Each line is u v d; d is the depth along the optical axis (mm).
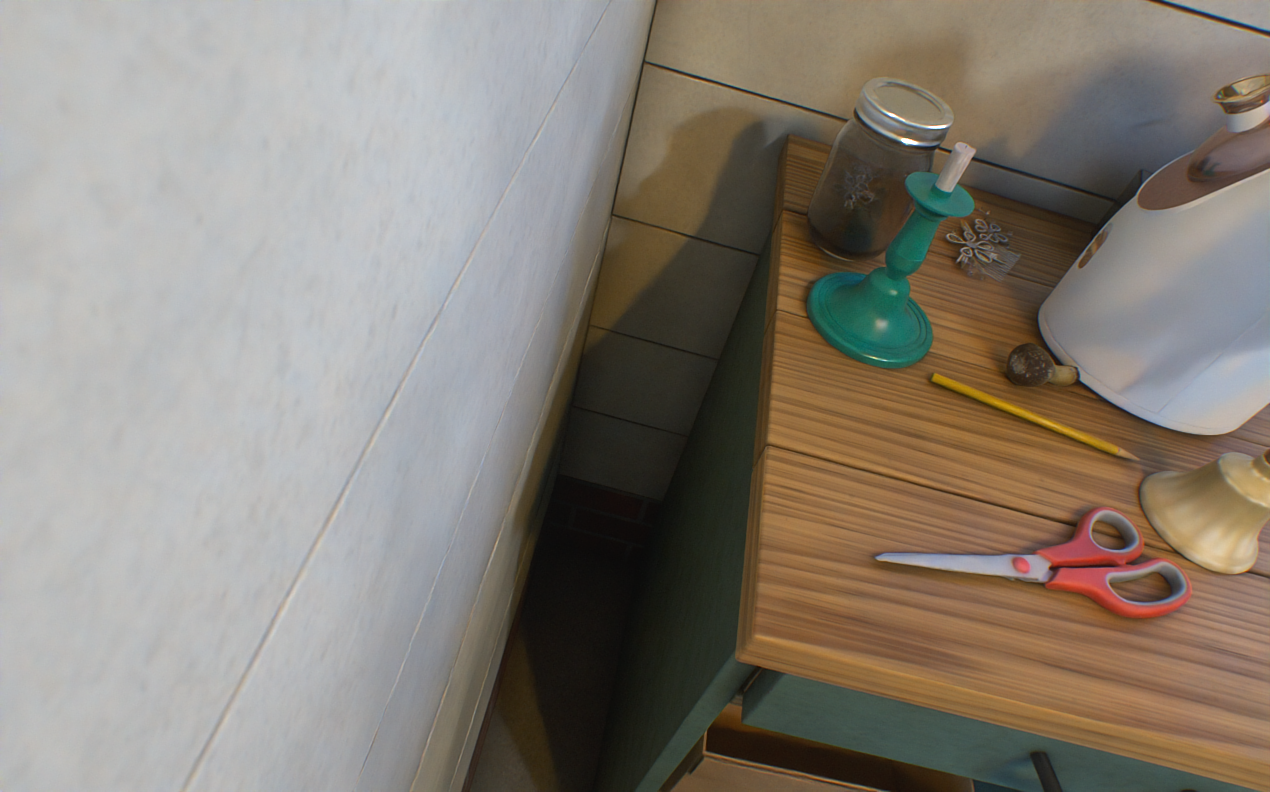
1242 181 490
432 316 228
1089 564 477
